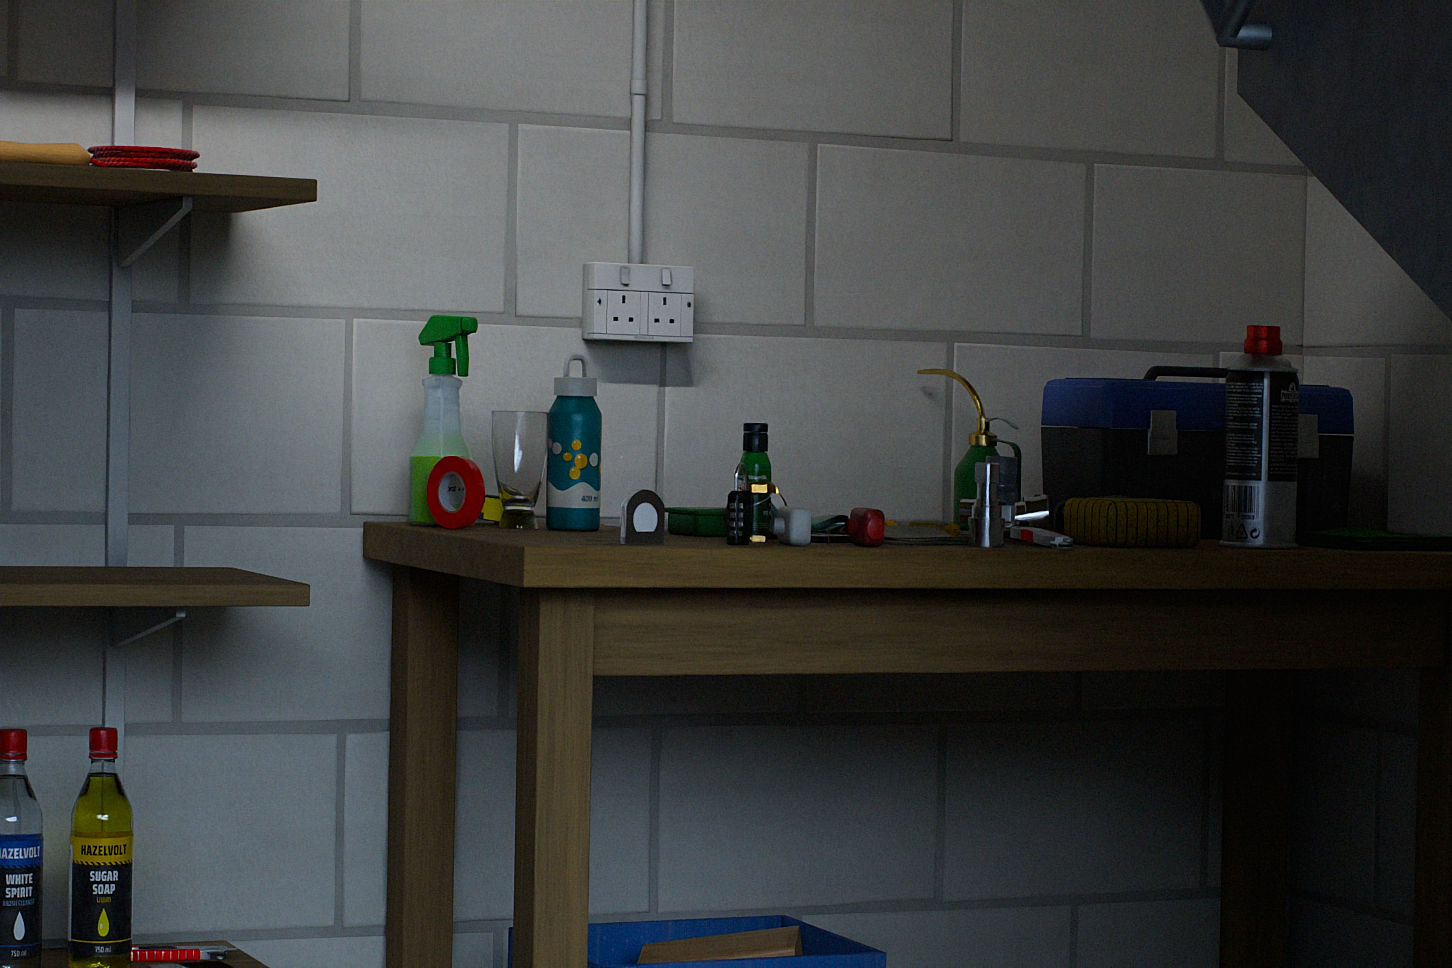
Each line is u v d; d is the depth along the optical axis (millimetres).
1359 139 2772
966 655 3974
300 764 4184
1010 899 4632
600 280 4291
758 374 4444
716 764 4431
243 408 4141
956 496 4436
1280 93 2882
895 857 4551
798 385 4470
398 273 4223
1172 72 4711
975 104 4575
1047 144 4626
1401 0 2719
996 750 4615
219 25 4115
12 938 3789
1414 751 4552
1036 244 4623
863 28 4498
